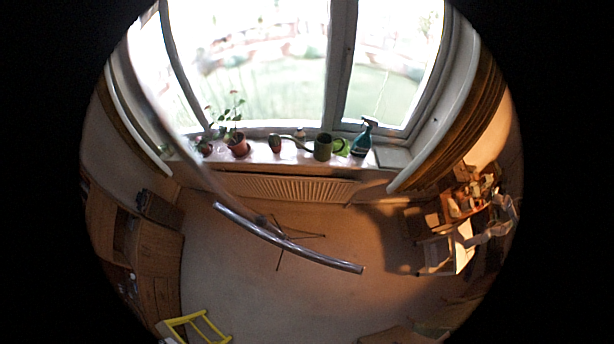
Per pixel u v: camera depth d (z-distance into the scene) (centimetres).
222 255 114.0
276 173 102.9
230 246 120.2
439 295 57.0
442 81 35.5
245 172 100.8
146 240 57.5
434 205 131.9
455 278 59.7
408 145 81.4
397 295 80.7
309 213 140.6
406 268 96.9
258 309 83.9
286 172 100.6
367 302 83.7
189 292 79.9
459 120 25.1
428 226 118.4
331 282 101.2
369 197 131.8
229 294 90.1
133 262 32.1
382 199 136.0
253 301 88.9
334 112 69.6
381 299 82.6
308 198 124.8
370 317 71.7
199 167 14.3
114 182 41.5
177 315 43.4
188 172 117.4
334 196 117.9
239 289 95.0
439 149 39.3
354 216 136.6
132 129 39.6
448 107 39.0
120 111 23.9
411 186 66.5
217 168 104.1
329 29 34.1
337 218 136.5
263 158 79.6
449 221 53.7
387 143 83.6
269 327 71.4
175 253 92.1
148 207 78.5
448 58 22.6
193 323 51.0
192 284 87.6
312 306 87.6
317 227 132.4
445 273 49.1
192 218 134.0
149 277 41.2
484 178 42.5
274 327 71.9
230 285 96.3
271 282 102.1
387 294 84.5
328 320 76.7
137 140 46.0
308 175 101.9
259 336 62.2
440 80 35.8
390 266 102.3
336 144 79.5
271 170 99.8
